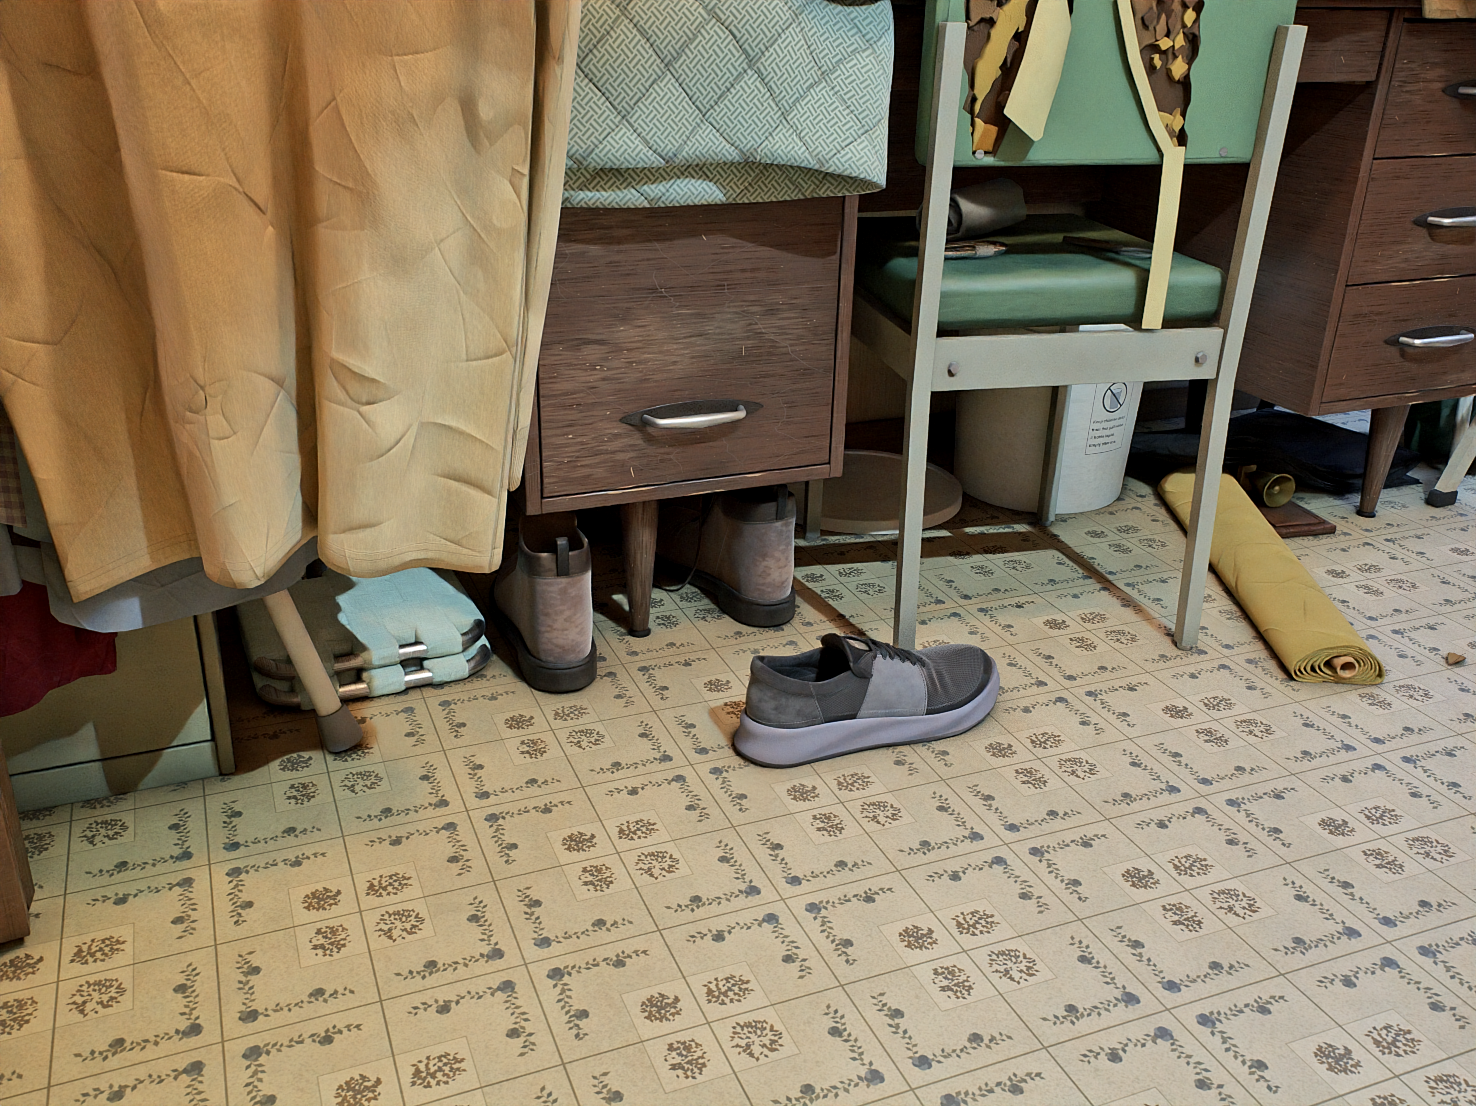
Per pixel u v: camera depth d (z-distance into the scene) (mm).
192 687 1272
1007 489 2017
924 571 1809
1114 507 2045
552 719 1430
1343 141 1708
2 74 887
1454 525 2008
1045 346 1436
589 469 1438
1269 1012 1052
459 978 1064
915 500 1463
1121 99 1353
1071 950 1111
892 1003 1049
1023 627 1660
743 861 1210
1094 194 2153
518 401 1074
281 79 961
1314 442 2259
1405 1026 1043
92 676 1232
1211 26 1343
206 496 989
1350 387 1828
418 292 996
